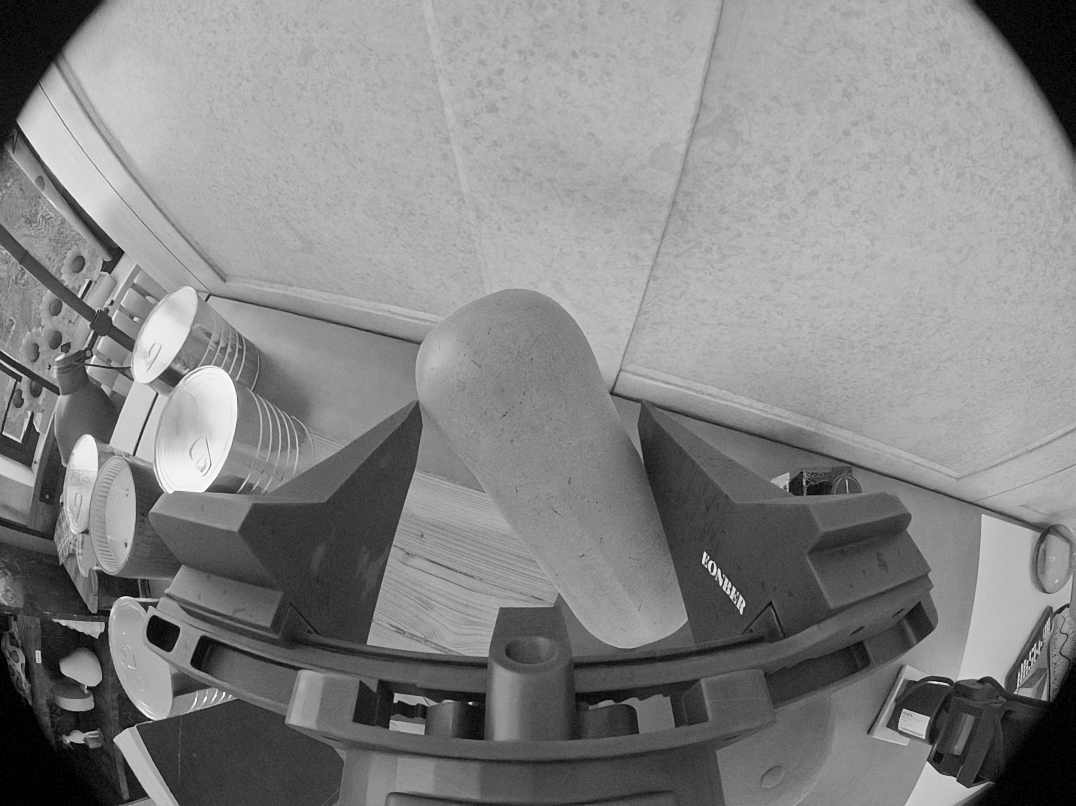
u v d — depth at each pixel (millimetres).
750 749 135
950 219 86
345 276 295
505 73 109
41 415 432
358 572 85
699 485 88
